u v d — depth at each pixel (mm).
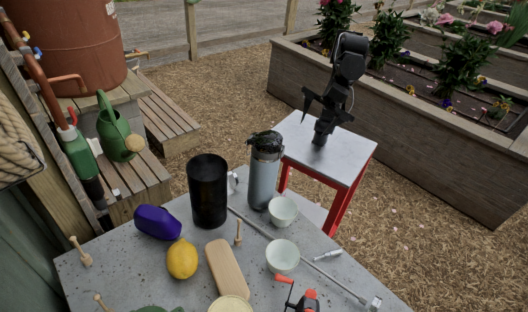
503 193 1809
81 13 1367
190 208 820
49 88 695
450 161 1975
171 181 2045
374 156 2440
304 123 1307
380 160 2410
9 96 555
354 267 723
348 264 728
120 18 4738
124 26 4458
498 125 2040
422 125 2023
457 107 2205
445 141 1947
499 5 5026
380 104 2206
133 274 660
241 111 2845
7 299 427
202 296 636
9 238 540
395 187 2202
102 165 1523
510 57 3158
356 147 1201
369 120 2339
